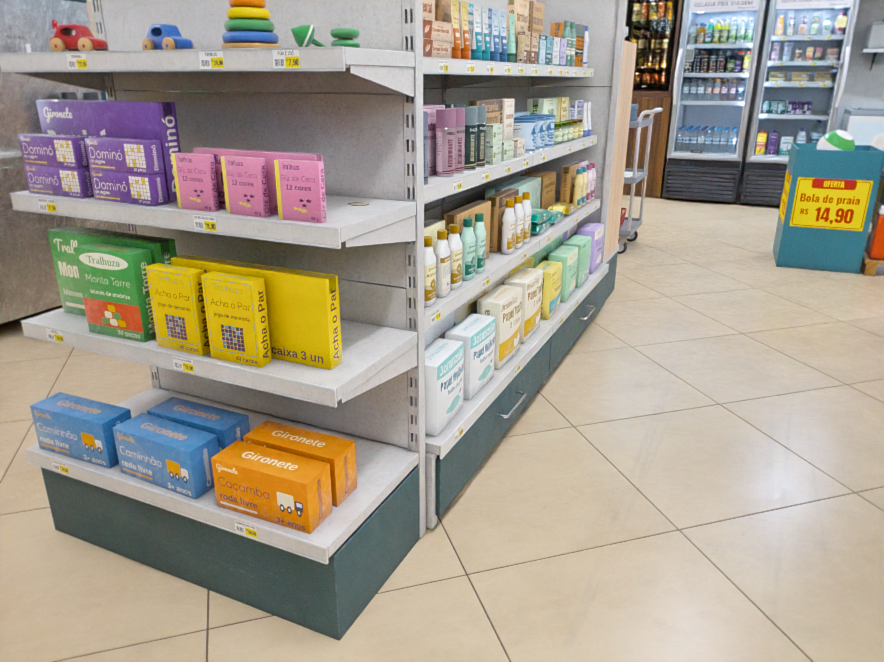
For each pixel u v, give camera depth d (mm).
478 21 1966
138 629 1477
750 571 1657
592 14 3116
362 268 1581
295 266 1663
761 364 2867
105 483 1587
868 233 4354
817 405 2505
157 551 1628
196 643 1440
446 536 1781
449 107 1933
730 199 6510
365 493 1512
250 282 1308
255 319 1332
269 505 1395
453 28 1826
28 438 2258
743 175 7070
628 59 3266
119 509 1641
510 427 2340
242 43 1290
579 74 2933
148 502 1539
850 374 2771
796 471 2082
